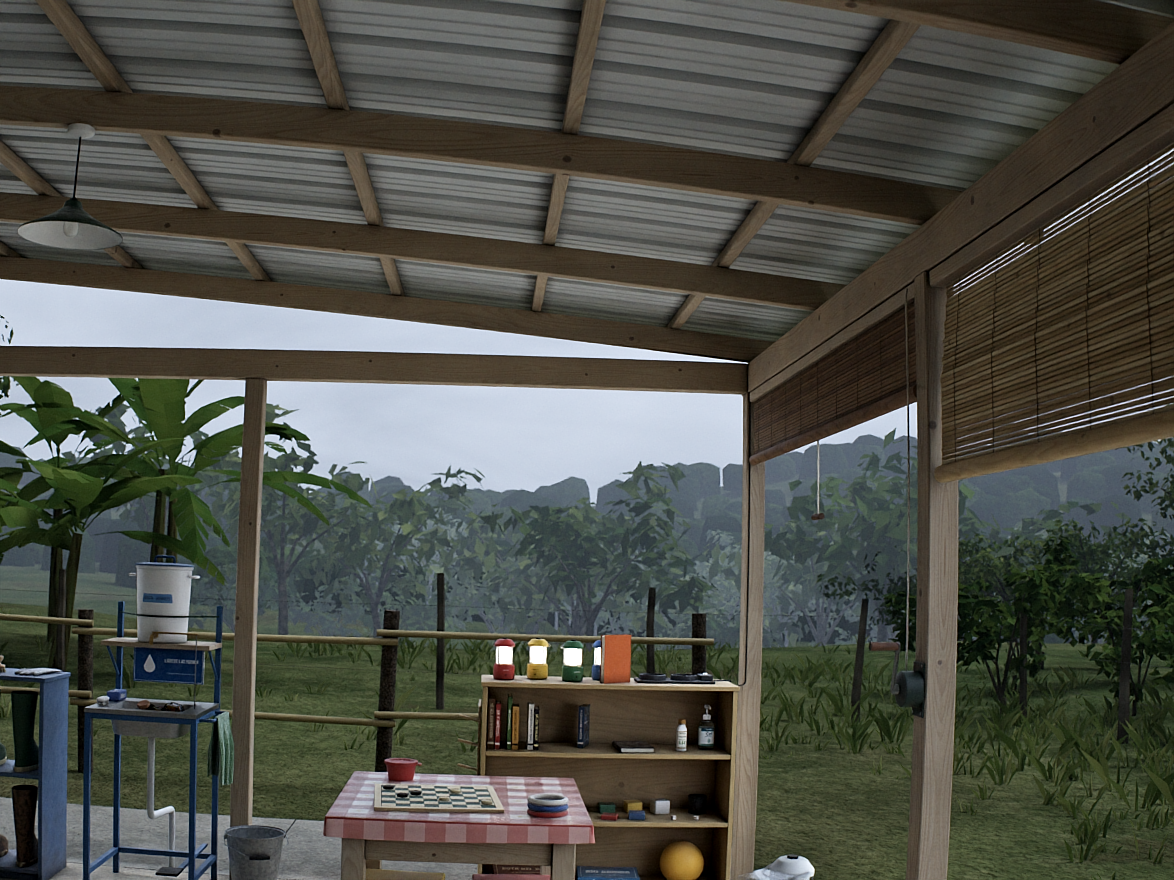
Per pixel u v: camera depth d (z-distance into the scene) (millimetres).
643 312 5502
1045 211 2413
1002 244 2684
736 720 4979
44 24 2919
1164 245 1967
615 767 5287
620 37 2689
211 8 2761
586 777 5283
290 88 3244
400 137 3219
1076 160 2246
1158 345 1978
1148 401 2011
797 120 3024
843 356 4024
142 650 5348
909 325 3357
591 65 2757
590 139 3214
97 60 3036
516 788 3971
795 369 4604
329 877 5410
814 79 2763
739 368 5474
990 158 3052
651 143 3380
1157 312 1988
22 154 4074
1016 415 2601
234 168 4038
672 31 2636
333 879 5378
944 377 3073
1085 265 2288
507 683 4993
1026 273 2587
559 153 3211
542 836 3406
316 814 6820
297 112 3228
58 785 5185
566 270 4360
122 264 5513
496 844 3487
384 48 2911
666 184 3213
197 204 4353
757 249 4253
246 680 5349
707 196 3755
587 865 5245
